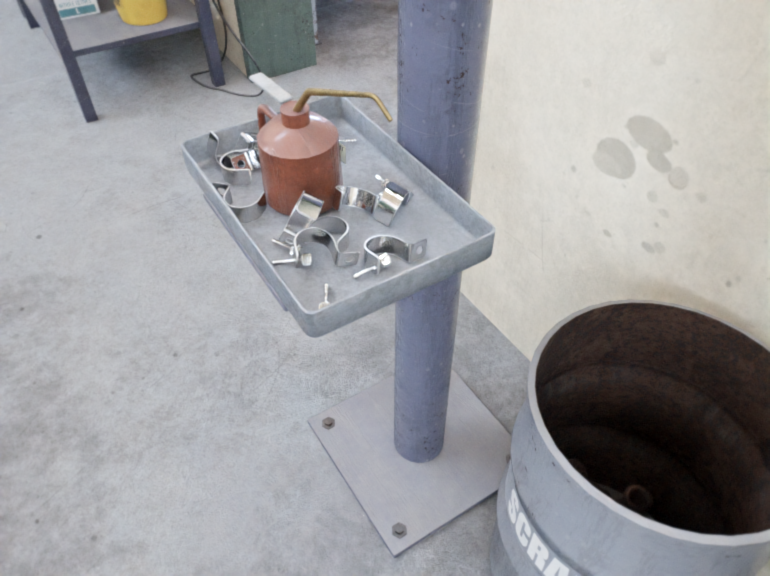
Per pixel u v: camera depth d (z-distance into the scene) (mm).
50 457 1173
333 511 1098
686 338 836
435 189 665
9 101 2040
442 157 691
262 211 663
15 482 1140
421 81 635
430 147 683
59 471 1154
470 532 1072
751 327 832
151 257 1541
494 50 1045
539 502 751
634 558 672
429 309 861
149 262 1529
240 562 1040
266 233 646
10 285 1477
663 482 1020
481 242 594
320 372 1301
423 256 618
